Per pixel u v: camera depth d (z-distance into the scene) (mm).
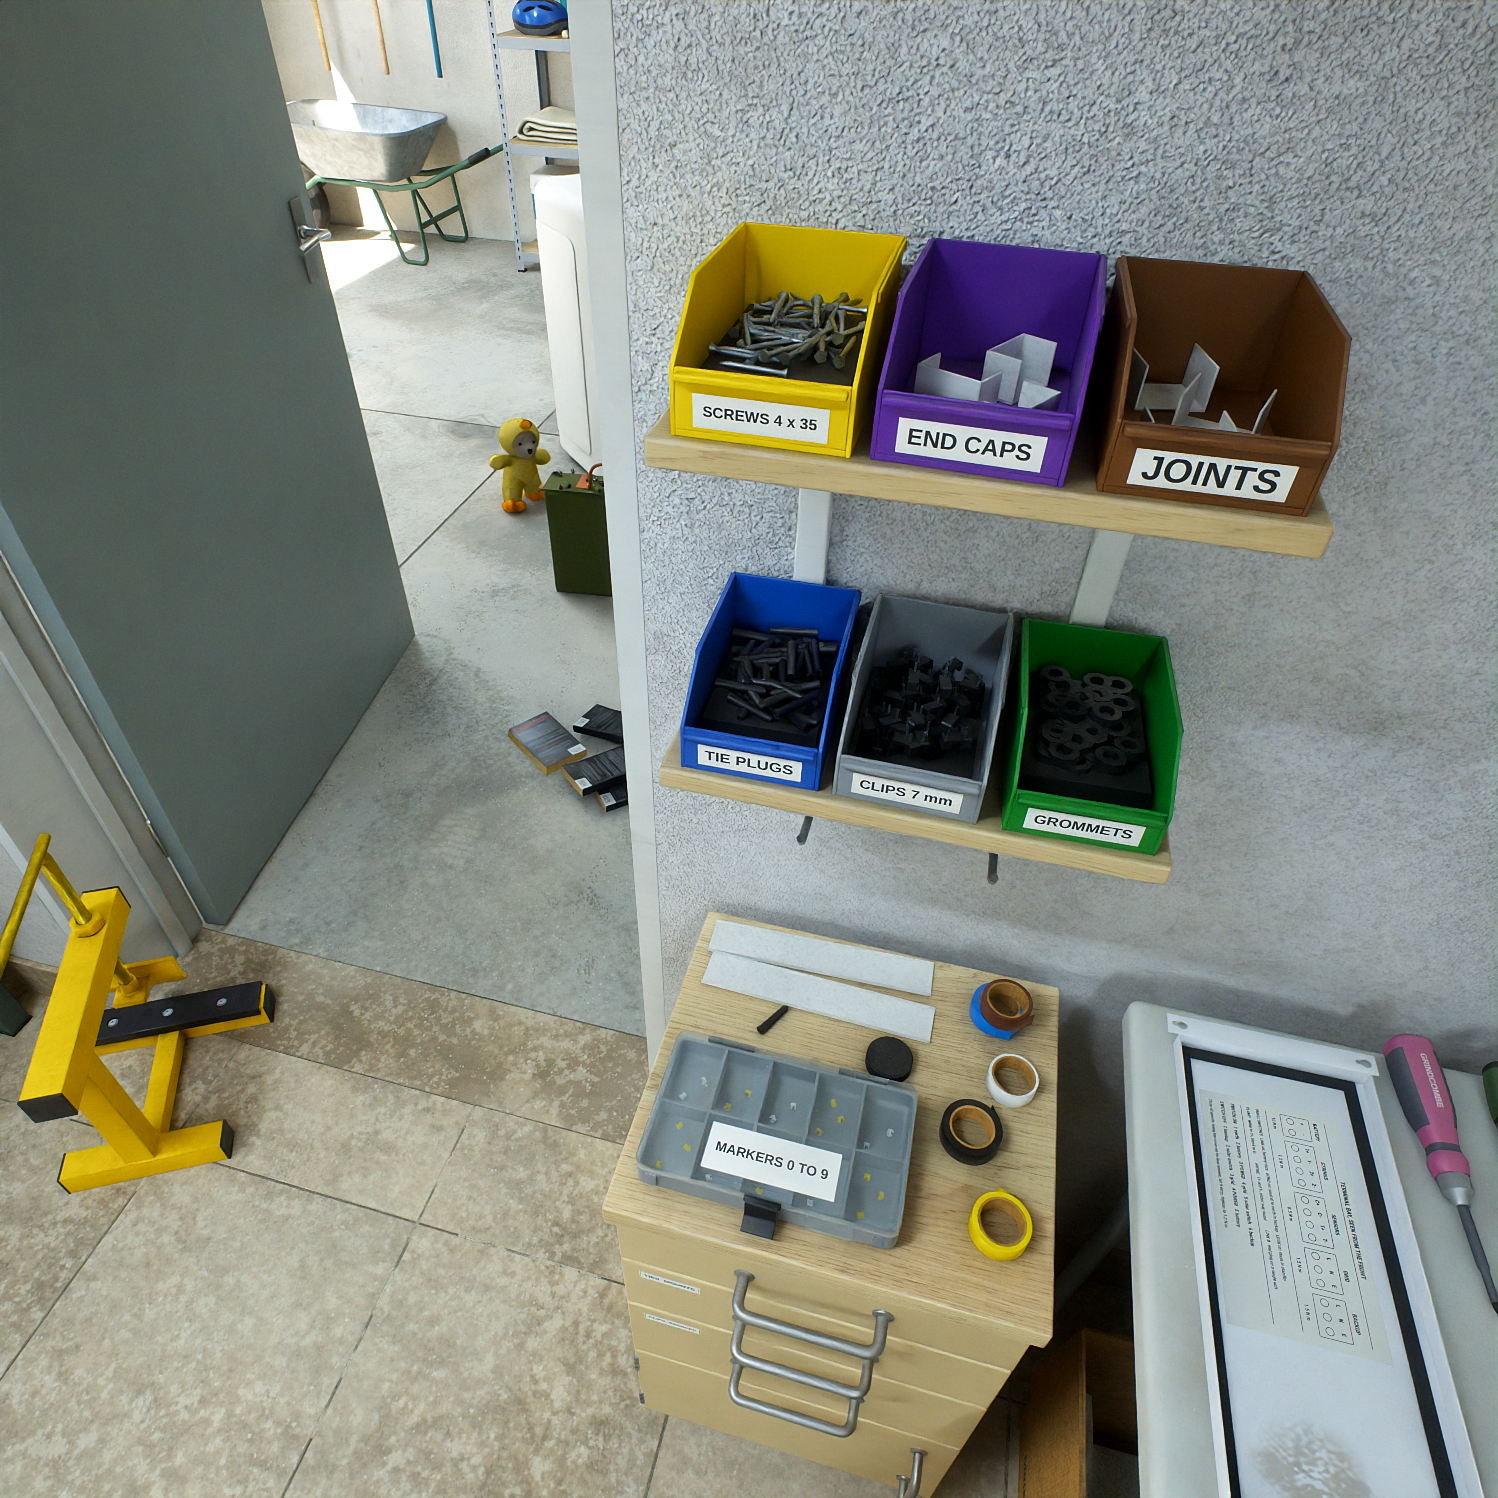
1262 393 603
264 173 1793
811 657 774
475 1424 1314
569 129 4668
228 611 1822
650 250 676
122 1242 1480
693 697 723
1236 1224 802
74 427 1418
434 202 5477
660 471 785
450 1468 1278
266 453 1889
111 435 1490
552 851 2084
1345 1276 773
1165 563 726
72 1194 1532
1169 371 618
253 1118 1630
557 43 4366
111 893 1530
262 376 1851
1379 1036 989
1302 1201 817
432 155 5316
